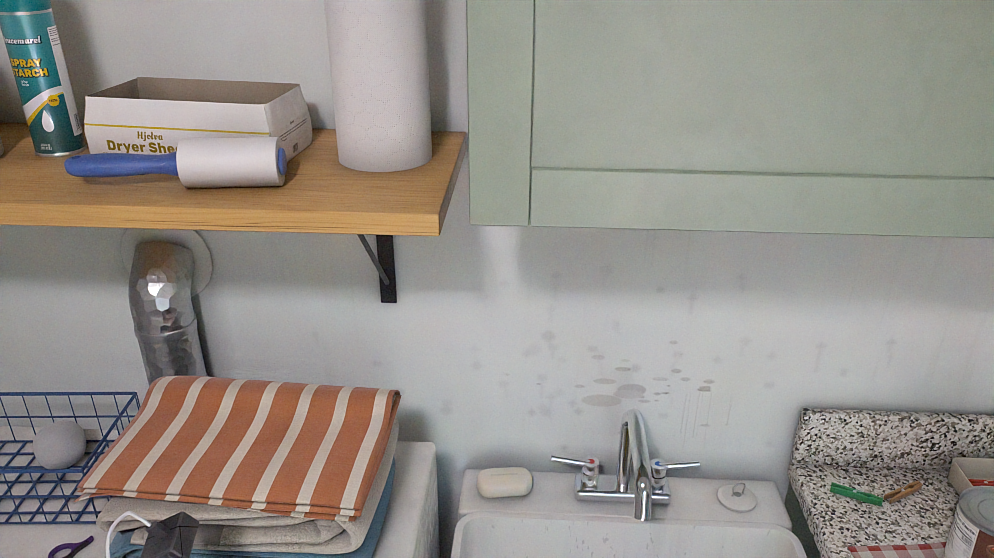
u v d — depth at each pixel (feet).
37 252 3.746
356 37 2.632
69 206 2.539
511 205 2.385
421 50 2.750
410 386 3.994
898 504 3.746
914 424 3.846
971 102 2.195
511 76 2.204
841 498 3.781
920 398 3.863
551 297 3.710
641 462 3.272
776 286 3.620
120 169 2.602
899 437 3.887
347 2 2.587
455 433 4.119
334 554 2.913
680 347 3.800
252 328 3.882
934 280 3.563
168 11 3.190
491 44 2.166
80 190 2.657
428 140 2.930
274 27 3.197
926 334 3.695
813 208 2.338
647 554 3.883
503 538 3.890
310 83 3.296
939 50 2.135
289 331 3.878
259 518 2.810
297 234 3.628
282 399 3.225
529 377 3.929
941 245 3.483
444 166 2.914
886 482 3.886
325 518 2.718
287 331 3.879
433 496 3.720
